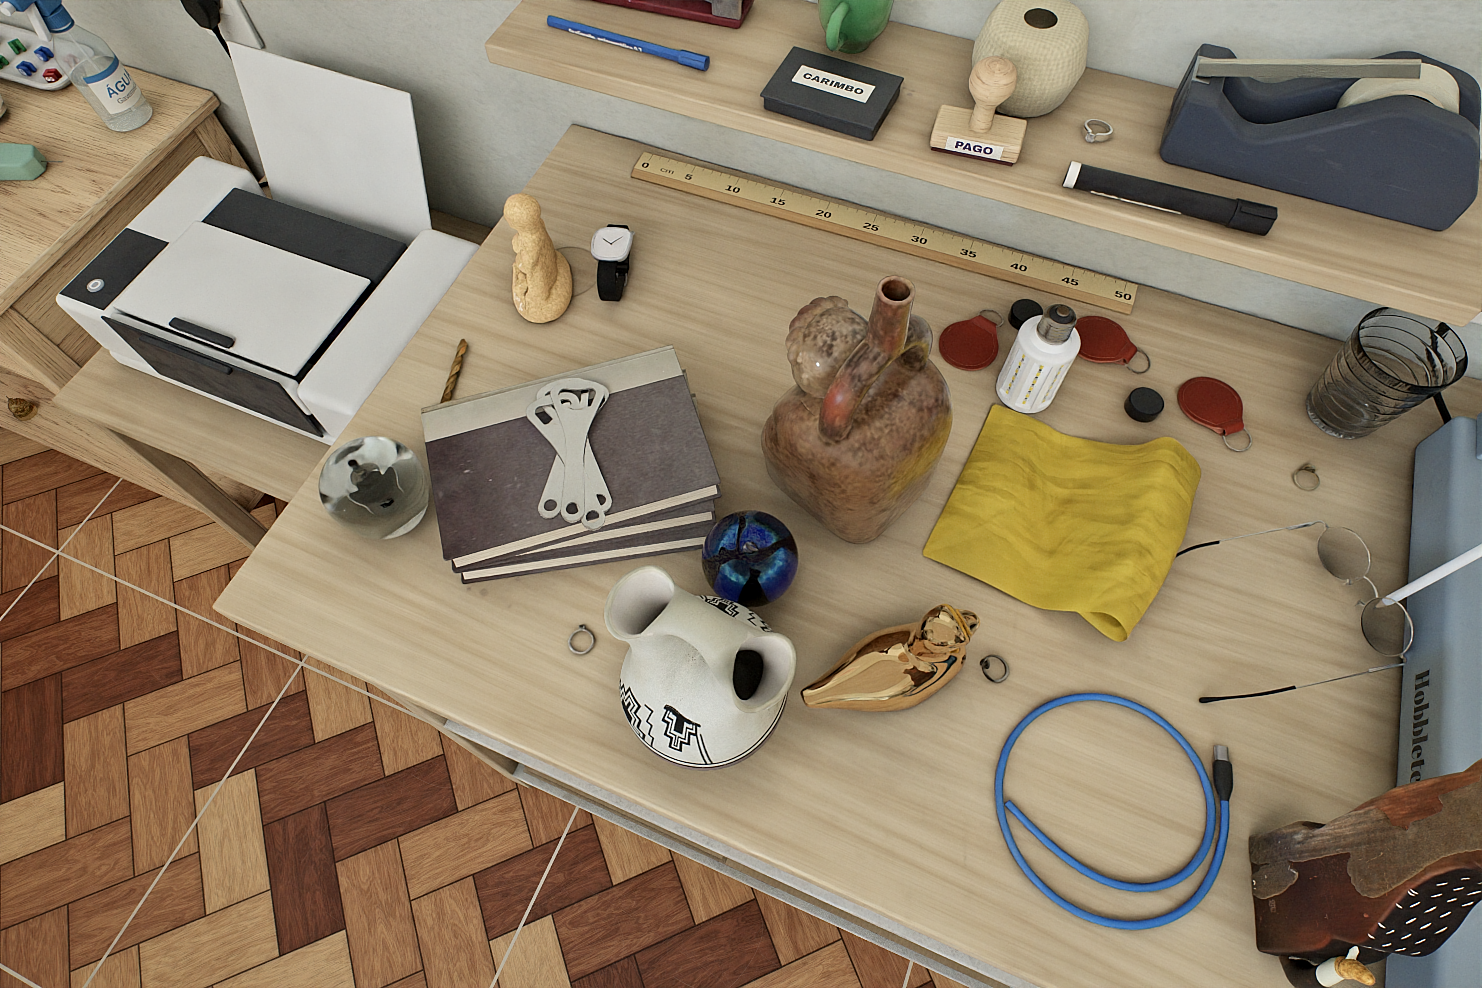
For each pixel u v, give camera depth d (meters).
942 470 0.732
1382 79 0.548
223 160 1.233
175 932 1.362
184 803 1.455
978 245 0.846
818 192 0.899
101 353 1.086
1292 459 0.731
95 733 1.514
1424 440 0.714
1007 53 0.604
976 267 0.835
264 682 1.553
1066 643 0.658
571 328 0.813
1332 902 0.491
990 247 0.845
